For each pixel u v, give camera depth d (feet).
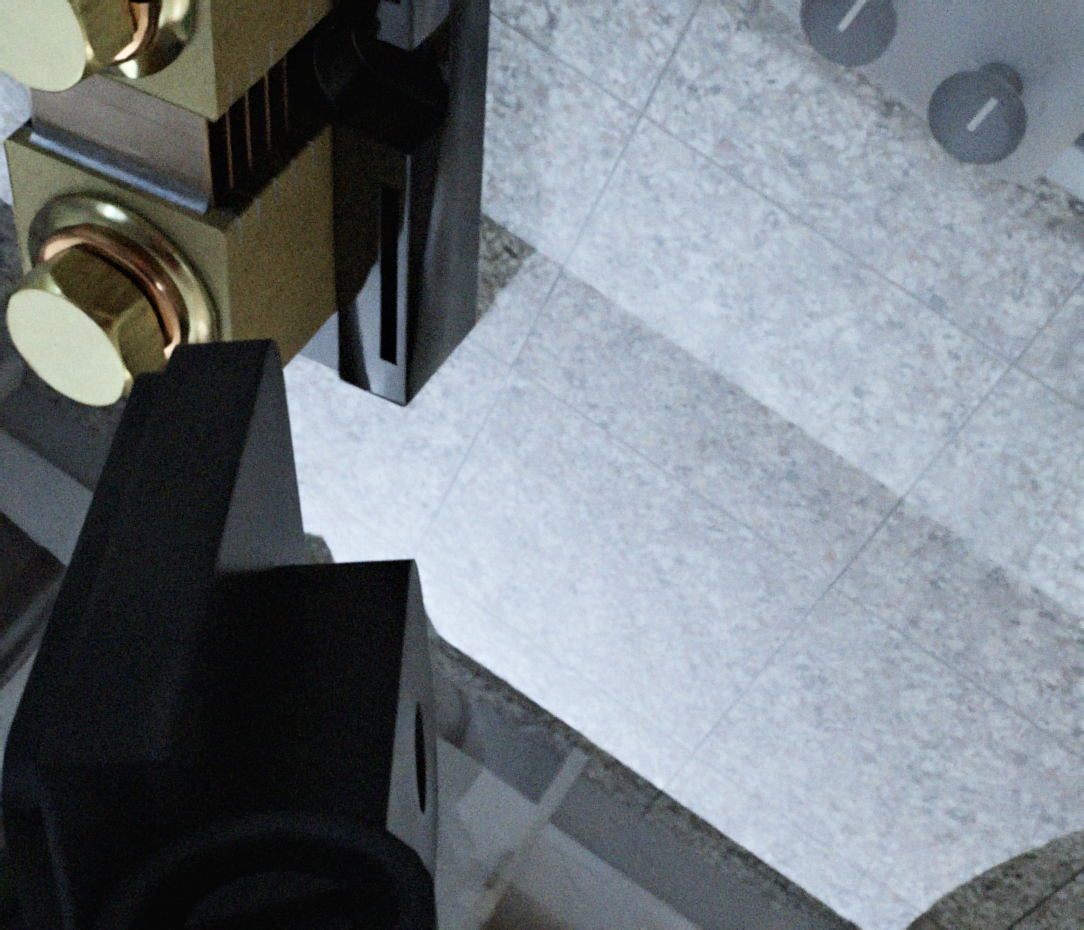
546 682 6.619
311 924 0.263
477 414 5.970
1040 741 5.688
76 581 0.319
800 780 6.305
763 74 4.751
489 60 5.120
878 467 5.342
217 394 0.361
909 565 5.509
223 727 0.312
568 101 5.080
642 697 6.426
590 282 5.426
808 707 6.072
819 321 5.132
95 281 0.691
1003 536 5.282
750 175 4.951
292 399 6.341
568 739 6.756
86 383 0.708
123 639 0.297
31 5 0.603
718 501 5.710
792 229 4.992
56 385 0.718
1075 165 2.602
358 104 0.716
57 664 0.300
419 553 6.517
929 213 4.770
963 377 5.022
